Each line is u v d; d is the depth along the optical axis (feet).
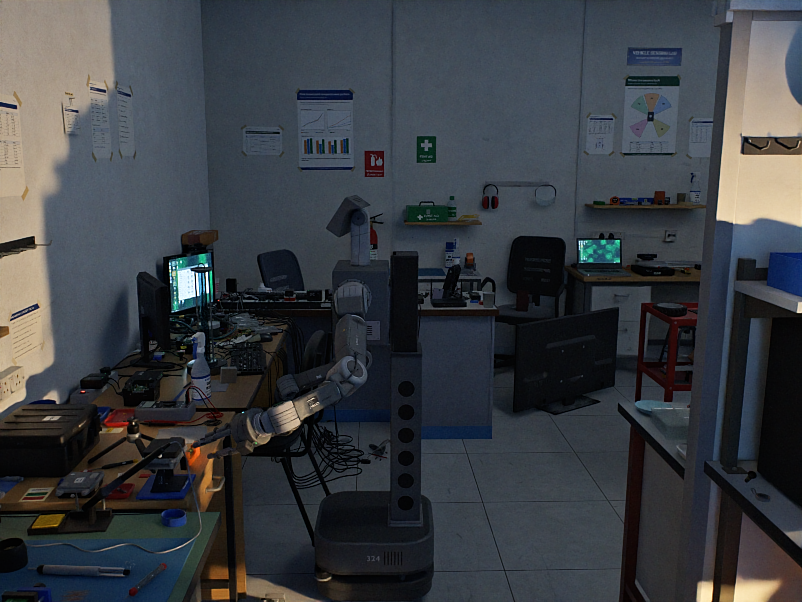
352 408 15.147
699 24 18.674
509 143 19.058
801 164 5.846
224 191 19.030
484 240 19.505
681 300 19.999
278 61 18.481
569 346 15.868
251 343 11.058
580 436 14.466
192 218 14.881
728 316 6.058
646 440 7.577
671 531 7.545
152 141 12.180
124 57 10.810
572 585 9.423
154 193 12.285
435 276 17.980
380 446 13.541
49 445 6.587
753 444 6.276
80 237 9.161
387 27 18.422
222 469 8.016
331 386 6.944
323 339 10.873
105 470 6.807
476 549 10.278
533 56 18.676
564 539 10.558
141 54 11.610
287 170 18.987
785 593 6.552
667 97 18.979
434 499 11.775
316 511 11.359
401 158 19.032
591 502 11.696
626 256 19.720
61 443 6.600
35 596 4.468
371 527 9.115
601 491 12.083
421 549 8.811
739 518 6.079
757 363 6.142
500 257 19.604
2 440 6.563
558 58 18.707
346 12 18.322
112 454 7.172
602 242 18.680
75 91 9.018
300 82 18.594
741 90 5.710
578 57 18.720
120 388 9.210
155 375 9.441
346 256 19.454
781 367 5.587
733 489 5.753
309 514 11.263
